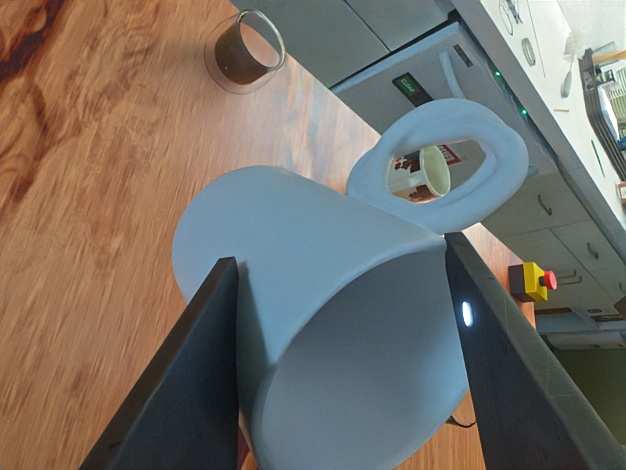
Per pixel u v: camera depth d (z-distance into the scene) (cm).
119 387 34.3
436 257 13.7
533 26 109.3
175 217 40.8
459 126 14.8
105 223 36.1
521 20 97.9
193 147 43.9
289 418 14.9
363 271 9.9
